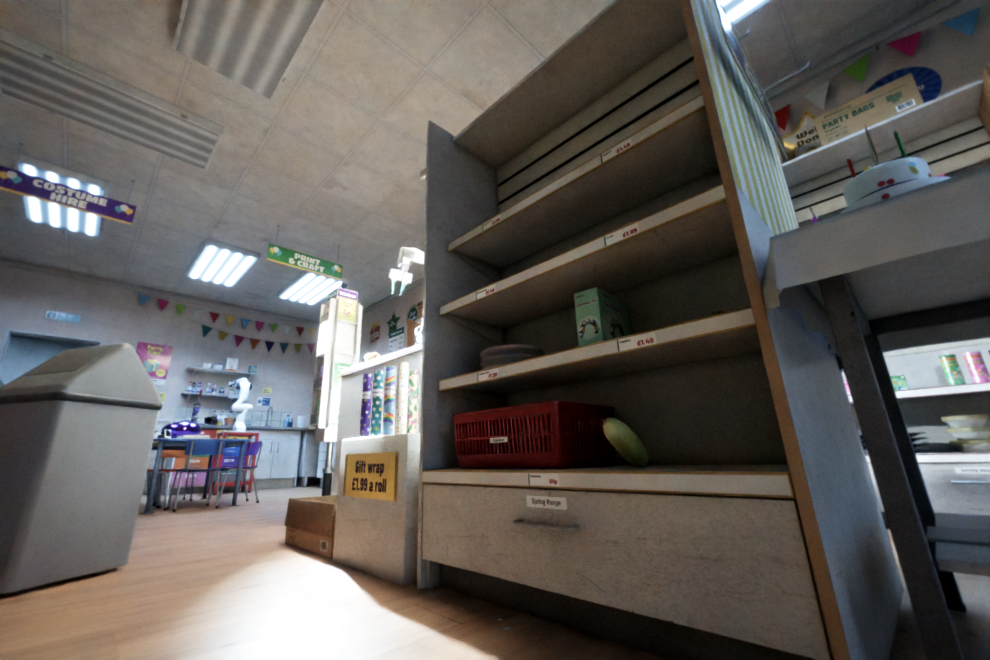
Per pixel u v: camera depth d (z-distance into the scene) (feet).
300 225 15.471
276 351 23.912
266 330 23.802
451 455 4.714
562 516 3.087
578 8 8.200
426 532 4.172
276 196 13.751
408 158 12.169
